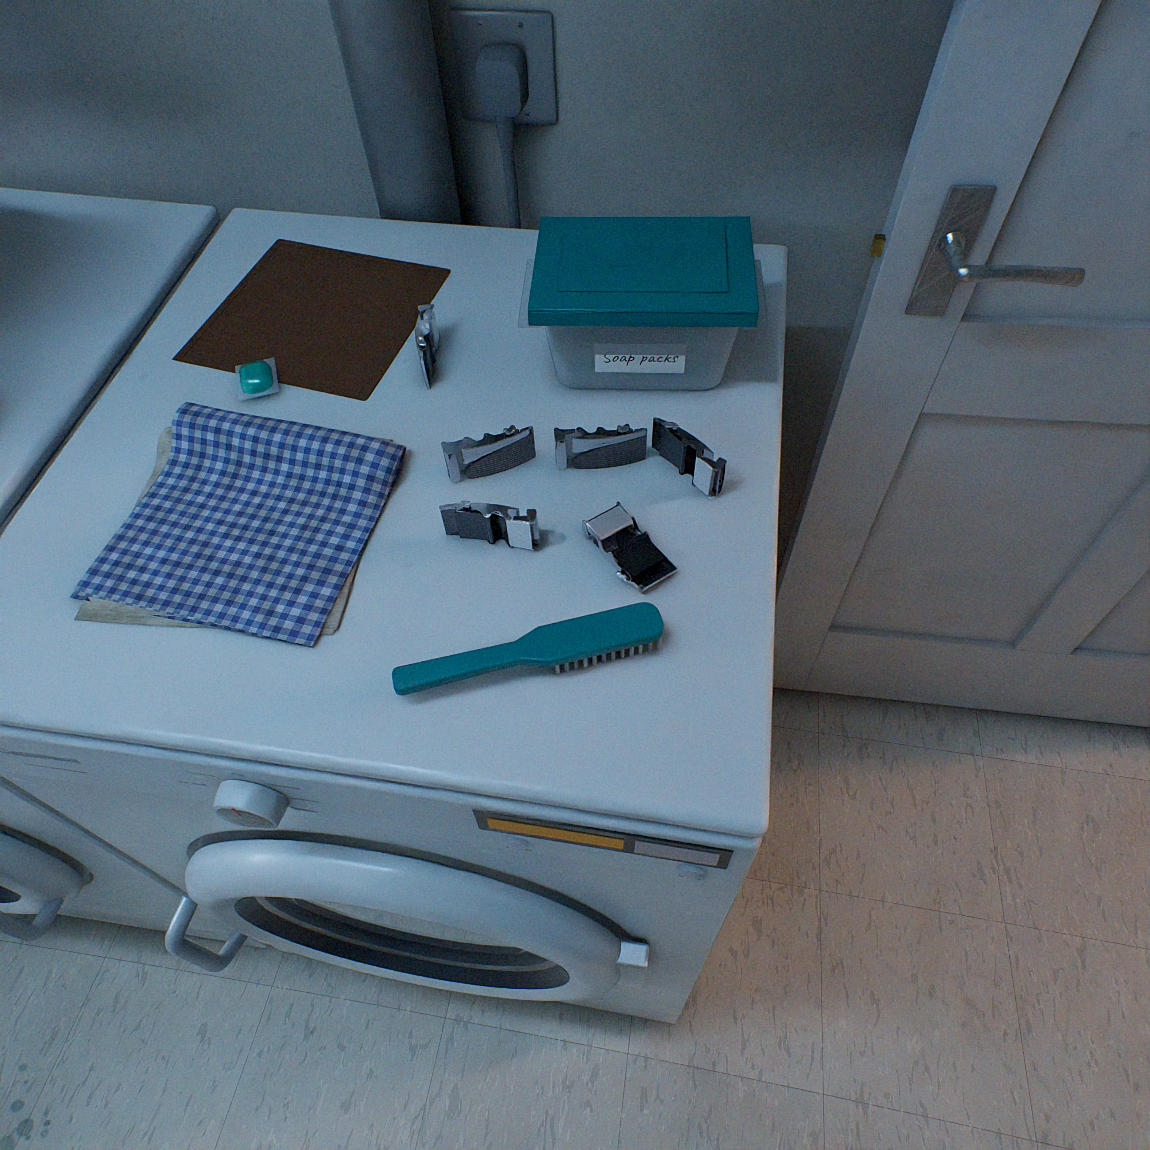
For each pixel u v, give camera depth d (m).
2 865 0.971
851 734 1.650
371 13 0.848
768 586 0.685
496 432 0.800
